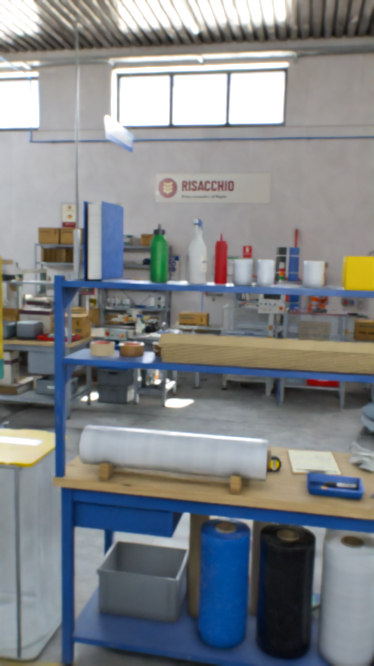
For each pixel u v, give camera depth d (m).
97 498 2.530
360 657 2.447
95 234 2.357
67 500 2.548
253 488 2.457
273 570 2.472
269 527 2.621
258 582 2.575
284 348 2.314
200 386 8.384
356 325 7.932
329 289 2.215
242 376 8.162
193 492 2.410
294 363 2.315
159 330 7.768
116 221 2.512
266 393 7.895
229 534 2.547
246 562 2.558
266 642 2.529
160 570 3.034
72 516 2.575
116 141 7.208
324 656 2.510
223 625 2.549
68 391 6.561
